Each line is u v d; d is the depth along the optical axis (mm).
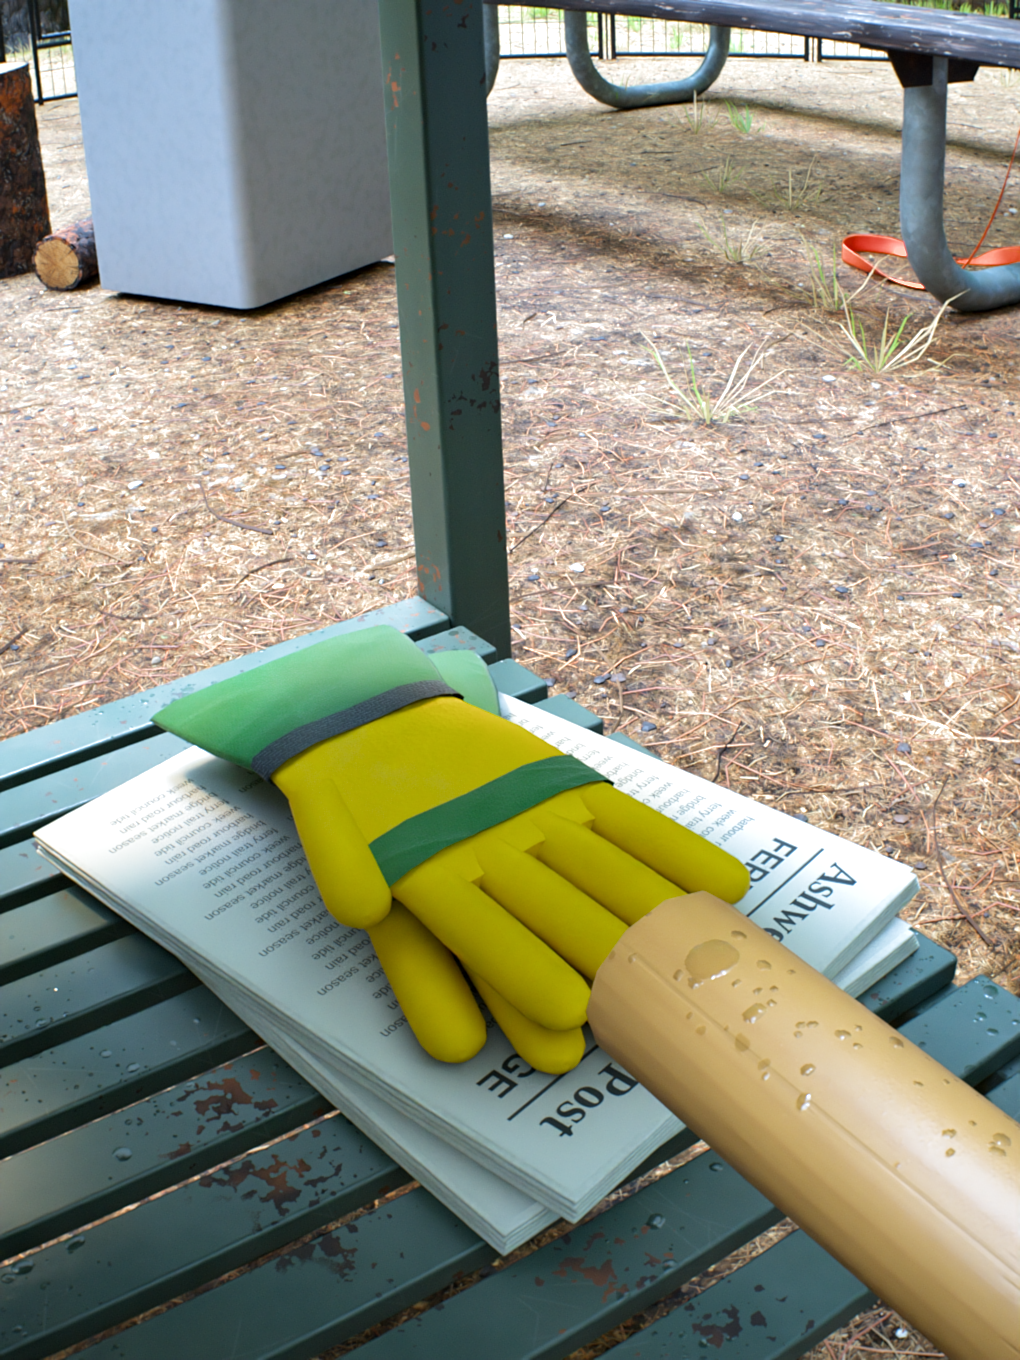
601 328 2066
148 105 2104
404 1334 393
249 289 2161
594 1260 414
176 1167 454
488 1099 447
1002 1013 495
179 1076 497
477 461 736
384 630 655
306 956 509
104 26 2085
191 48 2010
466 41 639
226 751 575
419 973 477
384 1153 455
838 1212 152
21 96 2431
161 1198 439
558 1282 408
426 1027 458
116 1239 424
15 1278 409
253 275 2154
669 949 178
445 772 547
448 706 592
